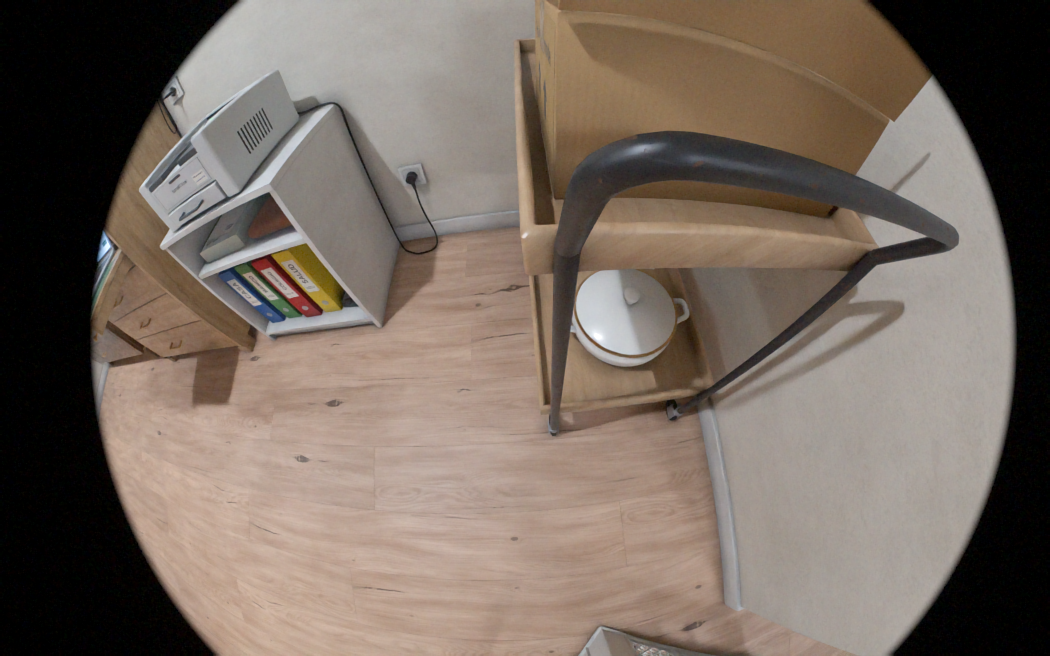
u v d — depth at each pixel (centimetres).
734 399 70.2
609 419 87.3
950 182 12.4
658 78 16.2
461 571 67.7
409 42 51.4
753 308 60.7
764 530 53.6
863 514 28.1
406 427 84.9
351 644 52.1
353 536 69.2
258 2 21.1
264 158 46.1
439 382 91.4
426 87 64.8
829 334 39.3
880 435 27.9
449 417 86.8
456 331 98.9
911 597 12.7
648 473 80.4
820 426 41.3
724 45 13.1
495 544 71.6
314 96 55.7
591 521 74.8
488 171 95.5
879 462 27.3
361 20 41.2
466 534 72.5
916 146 15.6
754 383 61.9
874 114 14.0
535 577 67.8
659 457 82.4
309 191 56.2
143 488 54.4
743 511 63.1
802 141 19.3
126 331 53.4
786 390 51.0
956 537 9.9
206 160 30.3
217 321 73.5
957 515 11.1
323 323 92.1
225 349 93.8
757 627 55.9
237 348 94.2
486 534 72.8
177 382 84.3
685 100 17.6
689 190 25.8
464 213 110.9
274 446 78.5
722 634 56.6
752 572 54.5
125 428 64.9
